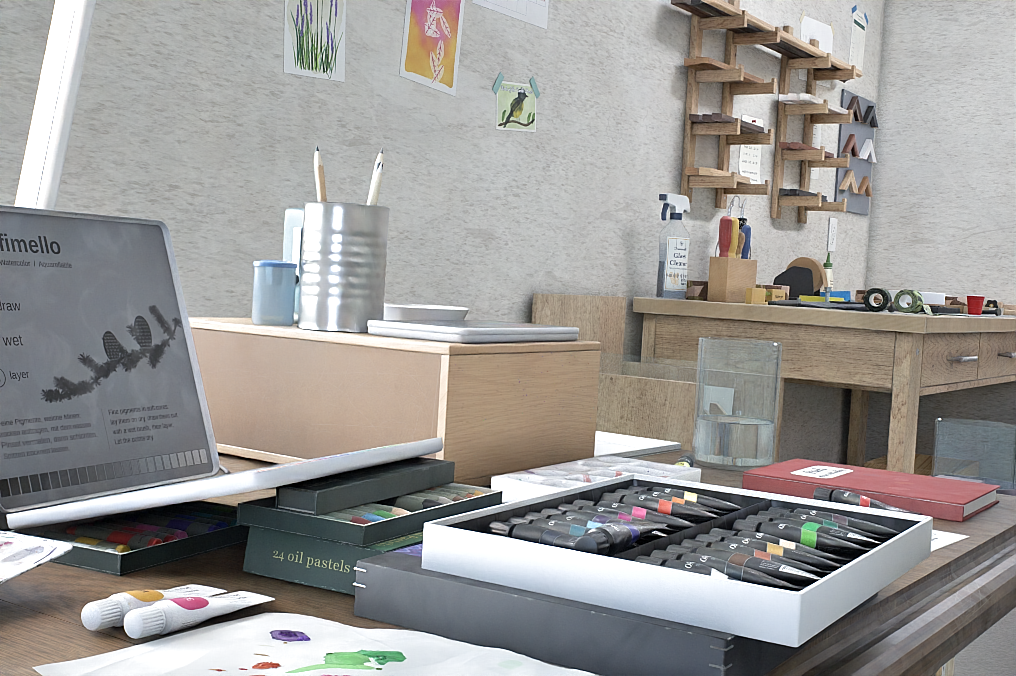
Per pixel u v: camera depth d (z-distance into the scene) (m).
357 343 1.029
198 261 1.997
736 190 3.508
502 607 0.590
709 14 3.300
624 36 3.052
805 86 4.023
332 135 2.230
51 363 0.794
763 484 1.098
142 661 0.539
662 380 2.570
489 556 0.606
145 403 0.860
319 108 2.198
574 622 0.570
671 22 3.245
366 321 1.081
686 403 2.539
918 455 4.328
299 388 1.068
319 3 2.178
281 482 0.658
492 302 2.674
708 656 0.535
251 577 0.701
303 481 0.715
